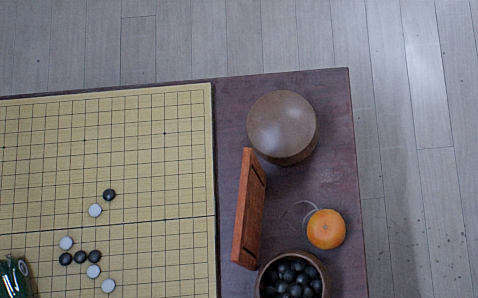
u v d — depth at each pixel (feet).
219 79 3.977
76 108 3.871
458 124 4.721
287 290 3.520
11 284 3.473
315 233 3.557
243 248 3.212
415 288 4.397
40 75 4.844
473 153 4.659
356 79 4.823
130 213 3.692
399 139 4.691
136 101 3.882
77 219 3.684
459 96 4.781
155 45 4.908
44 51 4.899
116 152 3.794
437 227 4.512
